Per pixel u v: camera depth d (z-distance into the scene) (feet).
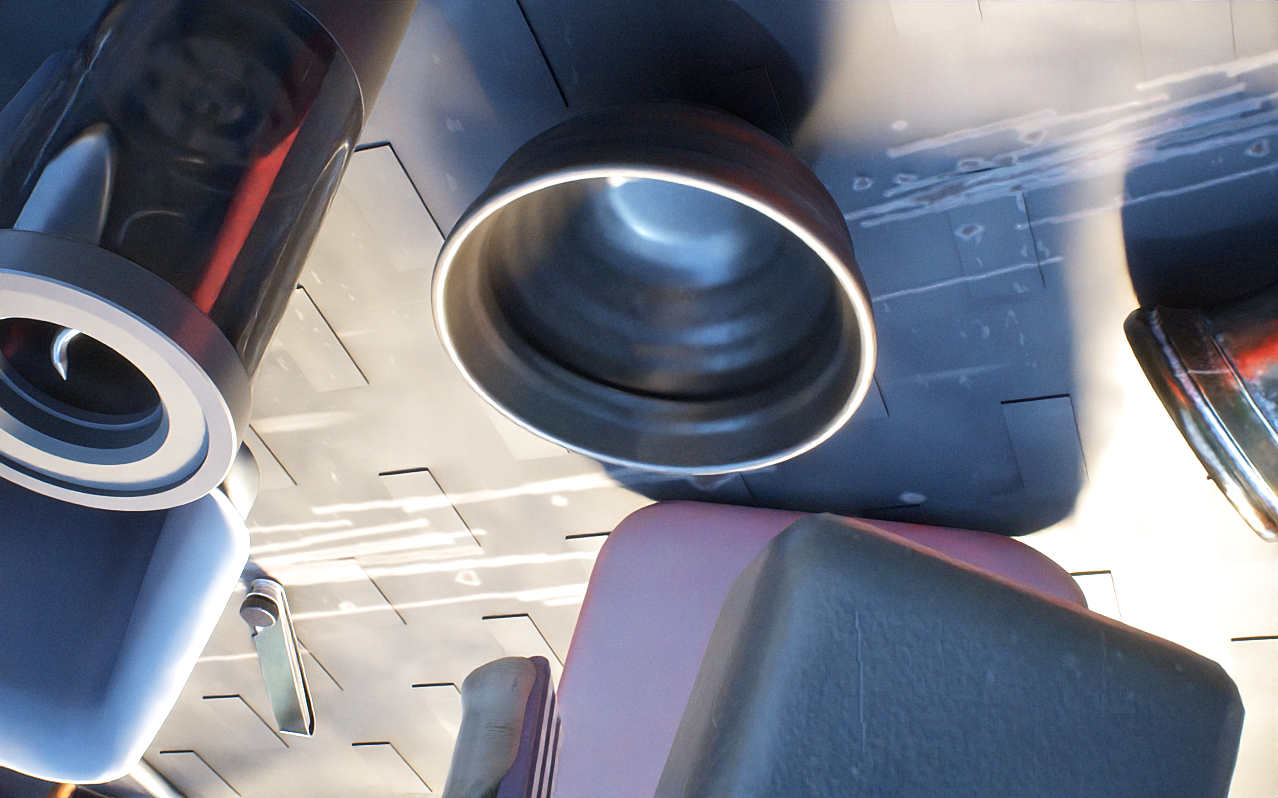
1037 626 0.231
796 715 0.225
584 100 1.447
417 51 1.437
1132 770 0.225
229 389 0.711
